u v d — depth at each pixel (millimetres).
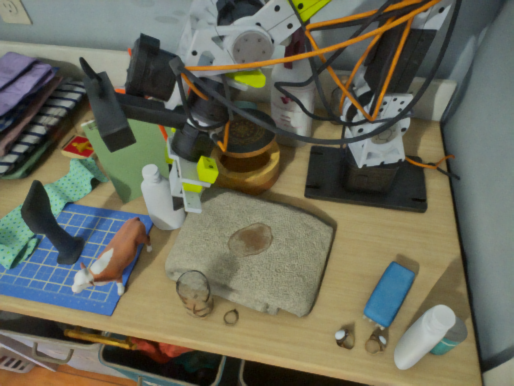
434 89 701
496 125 553
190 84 401
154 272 555
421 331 388
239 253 521
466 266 588
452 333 431
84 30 792
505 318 459
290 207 575
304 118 659
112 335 947
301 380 1087
